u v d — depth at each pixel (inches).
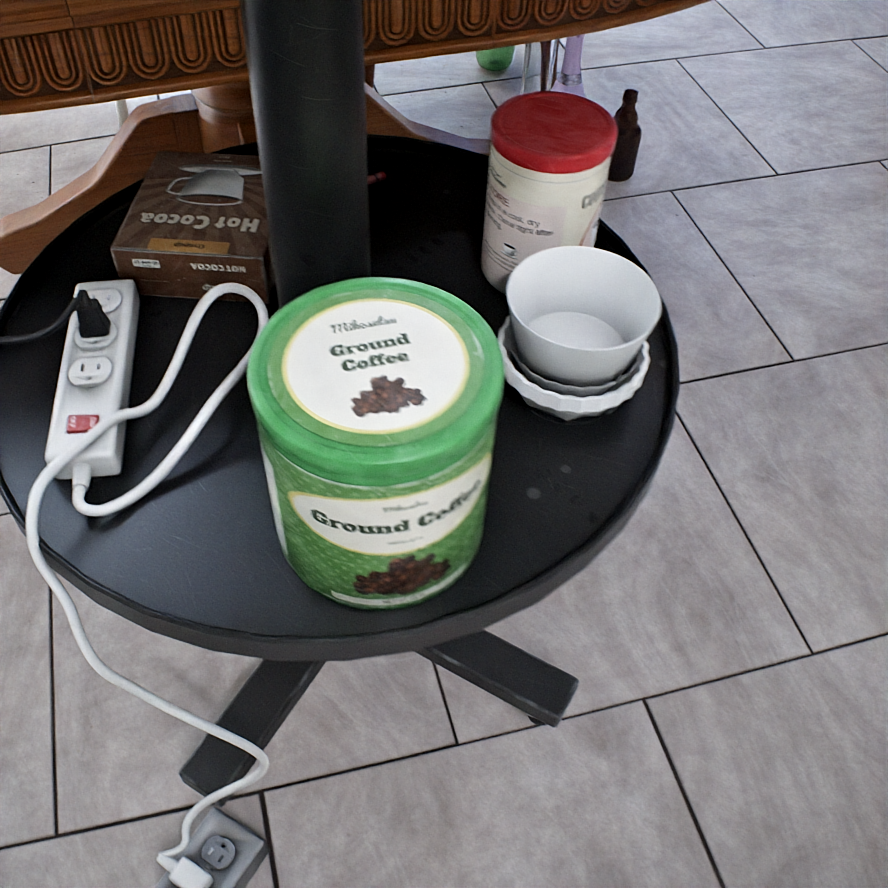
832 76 79.18
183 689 43.78
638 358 27.19
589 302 28.82
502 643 40.83
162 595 24.79
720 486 50.98
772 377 56.16
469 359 21.30
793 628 45.27
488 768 41.16
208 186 33.17
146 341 31.02
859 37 83.85
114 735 42.34
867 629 45.12
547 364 26.34
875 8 87.74
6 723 42.72
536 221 29.29
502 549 25.57
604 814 39.73
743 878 37.83
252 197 32.71
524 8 30.31
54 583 25.35
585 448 27.80
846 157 71.17
